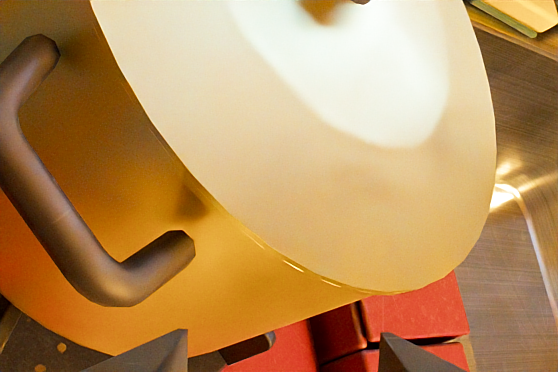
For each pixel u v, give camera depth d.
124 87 0.259
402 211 0.319
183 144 0.262
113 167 0.273
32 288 0.310
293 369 0.453
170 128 0.261
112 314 0.312
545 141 1.113
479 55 0.423
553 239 1.182
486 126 0.396
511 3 0.839
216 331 0.325
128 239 0.286
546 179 1.191
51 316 0.318
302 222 0.283
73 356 0.364
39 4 0.276
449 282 0.533
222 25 0.285
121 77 0.258
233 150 0.273
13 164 0.231
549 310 1.148
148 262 0.253
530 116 1.035
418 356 0.145
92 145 0.273
